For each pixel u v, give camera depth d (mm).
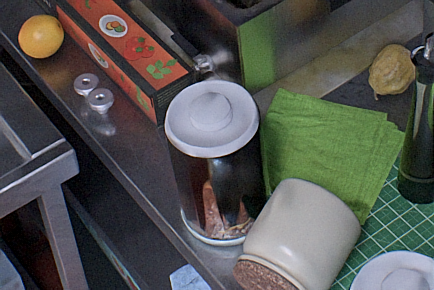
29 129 1622
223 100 1408
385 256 1239
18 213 2476
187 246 1499
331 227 1369
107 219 1898
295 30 1644
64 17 1770
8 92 1680
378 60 1649
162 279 1803
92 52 1745
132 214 1902
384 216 1509
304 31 1659
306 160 1583
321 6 1653
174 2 1710
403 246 1472
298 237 1353
